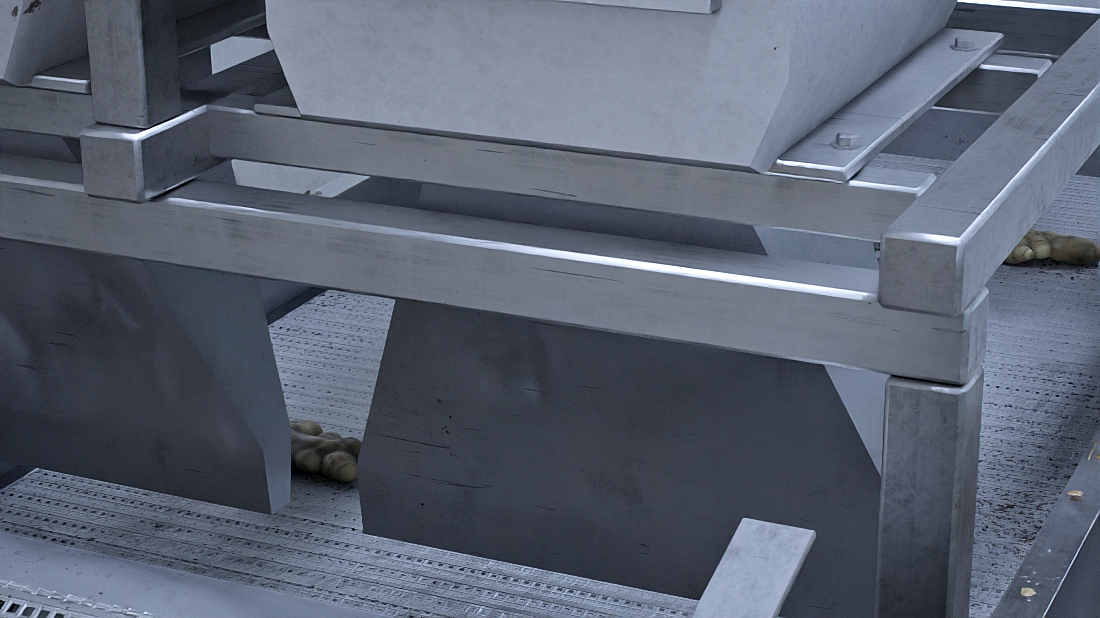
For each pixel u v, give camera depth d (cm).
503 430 137.4
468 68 114.8
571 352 131.2
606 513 138.1
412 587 166.2
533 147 118.1
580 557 140.4
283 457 150.4
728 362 126.7
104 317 146.4
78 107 129.8
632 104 111.6
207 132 126.3
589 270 113.3
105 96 121.6
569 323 114.9
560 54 112.4
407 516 145.0
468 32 114.2
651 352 128.7
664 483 134.5
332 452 183.8
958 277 103.1
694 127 110.6
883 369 108.2
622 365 130.2
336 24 117.3
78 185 125.6
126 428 152.2
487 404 136.7
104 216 125.2
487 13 113.4
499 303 116.2
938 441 108.2
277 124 124.3
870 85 125.4
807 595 134.4
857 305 107.7
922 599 111.3
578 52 111.9
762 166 110.4
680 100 110.4
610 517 138.1
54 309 148.0
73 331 148.6
